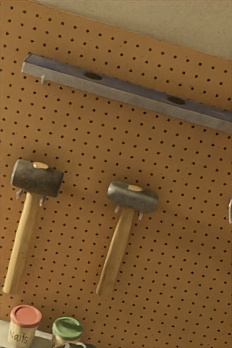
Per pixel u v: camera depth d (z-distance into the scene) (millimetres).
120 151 1438
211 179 1440
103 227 1518
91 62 1366
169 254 1527
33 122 1434
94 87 1307
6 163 1481
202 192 1455
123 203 1428
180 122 1396
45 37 1356
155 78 1364
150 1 1326
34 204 1456
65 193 1494
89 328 1636
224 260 1516
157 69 1356
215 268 1528
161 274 1551
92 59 1363
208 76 1350
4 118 1438
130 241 1525
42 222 1532
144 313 1600
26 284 1606
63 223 1526
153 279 1559
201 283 1548
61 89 1397
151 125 1406
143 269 1551
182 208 1476
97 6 1342
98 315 1618
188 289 1559
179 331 1609
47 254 1565
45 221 1530
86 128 1425
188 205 1471
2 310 1644
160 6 1328
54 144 1449
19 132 1447
